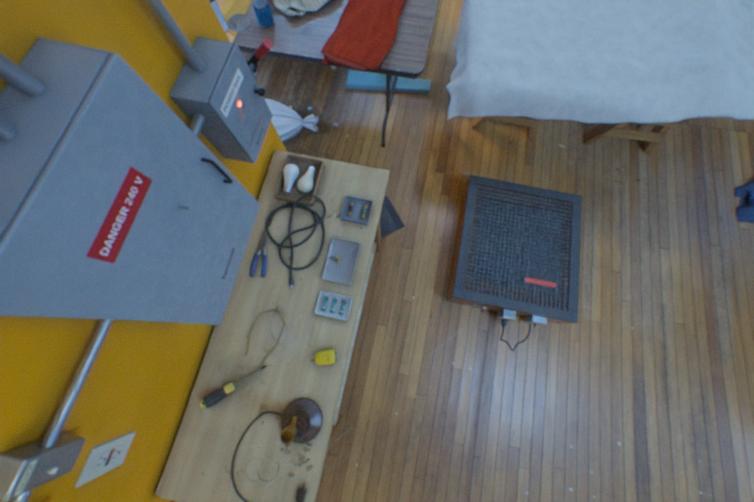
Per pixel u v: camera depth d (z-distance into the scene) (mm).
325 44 1548
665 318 1912
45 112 423
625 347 1866
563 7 1748
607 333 1890
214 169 721
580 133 2289
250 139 883
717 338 1877
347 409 1788
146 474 882
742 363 1838
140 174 527
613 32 1687
